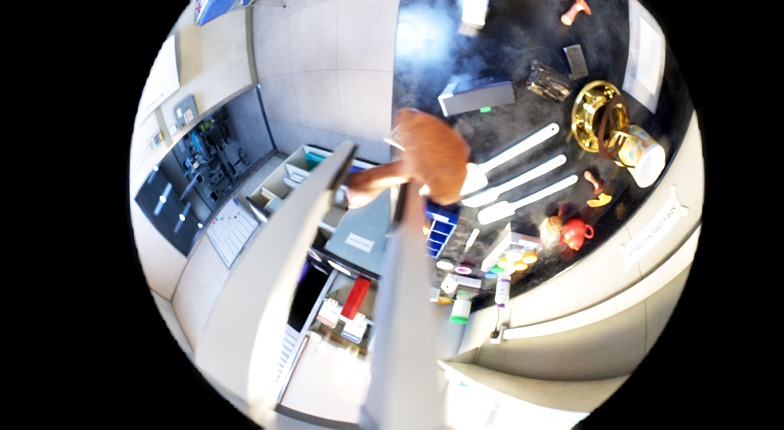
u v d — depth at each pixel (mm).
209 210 4211
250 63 1107
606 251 242
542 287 460
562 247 407
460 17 176
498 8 133
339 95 1267
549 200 326
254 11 688
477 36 189
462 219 452
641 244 131
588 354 118
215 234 1007
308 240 52
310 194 50
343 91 1234
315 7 752
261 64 1177
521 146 270
